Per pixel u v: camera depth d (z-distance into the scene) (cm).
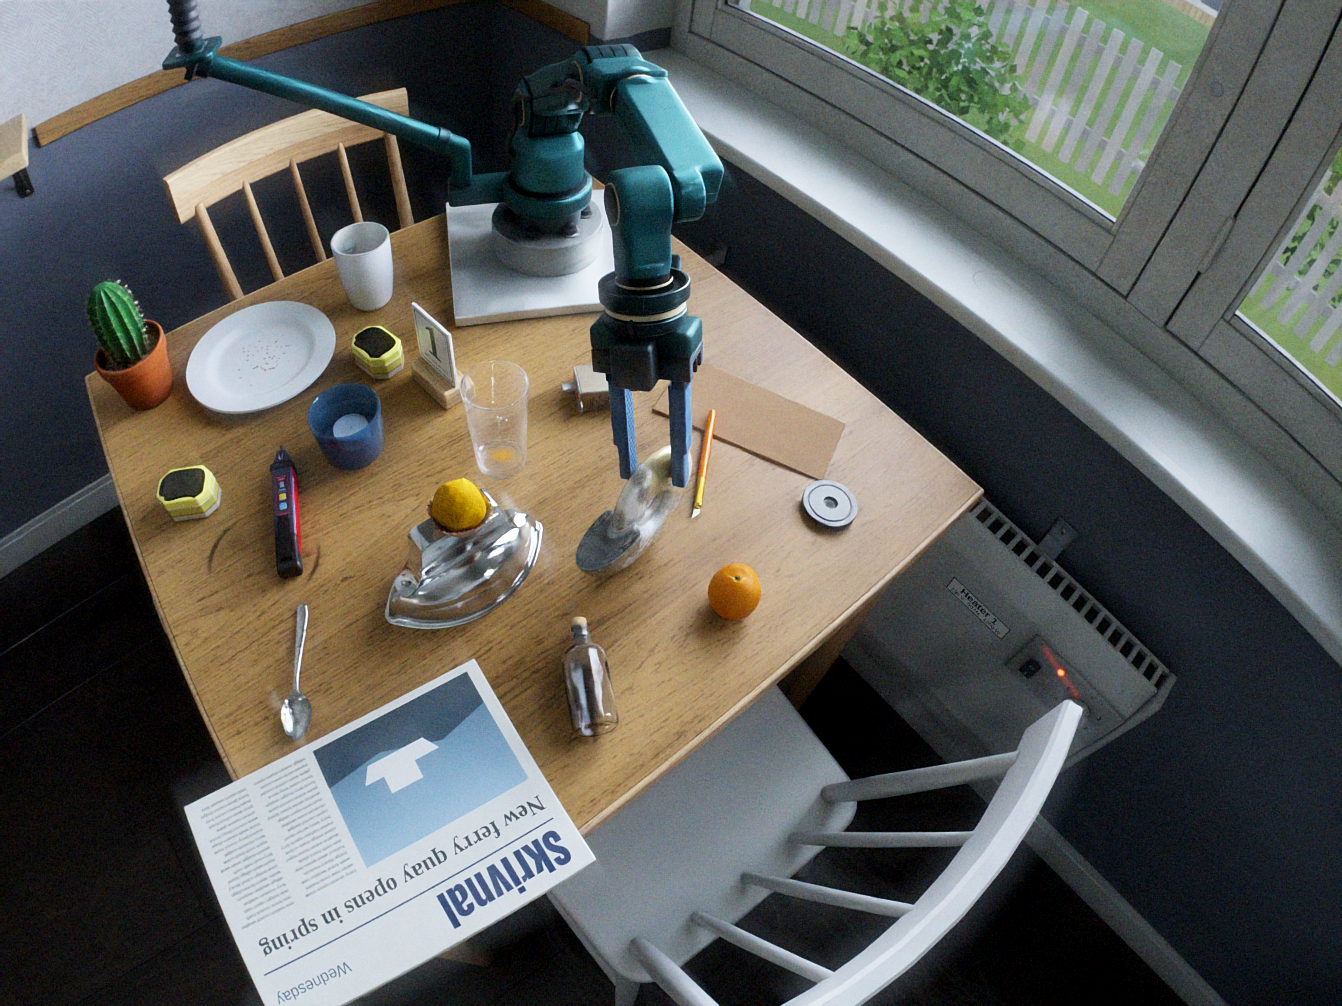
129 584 136.7
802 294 112.5
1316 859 77.8
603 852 81.0
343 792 53.8
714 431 82.5
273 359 80.6
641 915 77.2
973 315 87.1
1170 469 75.7
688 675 65.5
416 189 155.9
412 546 60.8
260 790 52.6
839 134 109.3
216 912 103.5
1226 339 78.3
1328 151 57.9
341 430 73.3
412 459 75.5
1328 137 56.8
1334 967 78.3
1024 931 119.5
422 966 105.7
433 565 63.7
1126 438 77.9
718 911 78.4
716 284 99.0
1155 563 84.8
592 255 94.8
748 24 110.9
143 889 102.3
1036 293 92.1
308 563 66.7
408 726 58.0
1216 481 75.8
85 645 126.6
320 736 57.2
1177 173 73.6
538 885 52.1
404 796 54.5
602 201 105.3
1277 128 60.9
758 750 90.9
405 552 68.9
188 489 65.6
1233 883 92.6
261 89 67.8
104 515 145.2
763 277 117.2
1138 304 85.7
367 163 142.5
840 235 97.2
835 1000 41.1
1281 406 75.8
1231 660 80.6
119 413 73.8
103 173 102.2
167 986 93.3
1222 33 60.4
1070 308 91.5
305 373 78.7
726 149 104.8
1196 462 77.2
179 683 126.6
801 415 85.7
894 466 83.5
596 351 57.6
